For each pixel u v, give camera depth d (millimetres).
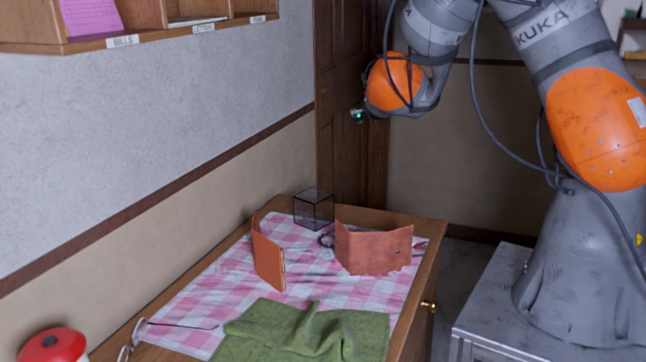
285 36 1379
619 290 841
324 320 893
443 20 905
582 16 754
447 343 2001
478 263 2553
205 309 936
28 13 578
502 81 2399
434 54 966
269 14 1030
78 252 796
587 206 862
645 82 6686
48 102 709
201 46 1028
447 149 2633
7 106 653
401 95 1029
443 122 2587
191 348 837
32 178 701
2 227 669
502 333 895
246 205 1297
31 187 702
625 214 838
